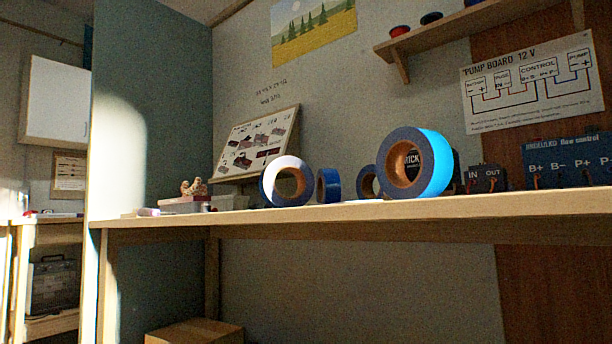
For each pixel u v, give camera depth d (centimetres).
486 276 86.5
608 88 73.7
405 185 53.6
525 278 81.0
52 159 257.3
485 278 86.7
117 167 134.9
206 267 157.2
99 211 127.8
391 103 108.3
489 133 88.7
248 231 139.5
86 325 120.0
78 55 281.7
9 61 244.7
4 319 217.9
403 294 100.8
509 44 87.2
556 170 61.5
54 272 220.6
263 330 138.9
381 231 99.6
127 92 141.8
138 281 136.1
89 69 281.3
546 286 78.2
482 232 81.8
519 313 81.2
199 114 169.8
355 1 120.6
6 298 219.9
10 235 225.2
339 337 114.4
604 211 30.8
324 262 121.1
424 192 50.5
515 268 82.5
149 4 155.0
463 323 89.3
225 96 170.0
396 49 98.3
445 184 51.5
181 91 163.0
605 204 30.8
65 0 265.7
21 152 243.9
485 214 37.3
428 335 95.0
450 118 95.7
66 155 265.0
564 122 78.3
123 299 130.8
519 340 80.8
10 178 237.3
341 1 124.8
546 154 62.7
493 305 85.0
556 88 79.7
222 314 157.7
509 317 82.5
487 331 85.4
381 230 99.6
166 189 150.6
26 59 252.9
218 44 177.9
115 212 132.3
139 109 145.1
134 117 142.9
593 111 74.9
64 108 243.2
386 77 110.3
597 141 58.0
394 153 57.8
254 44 157.7
